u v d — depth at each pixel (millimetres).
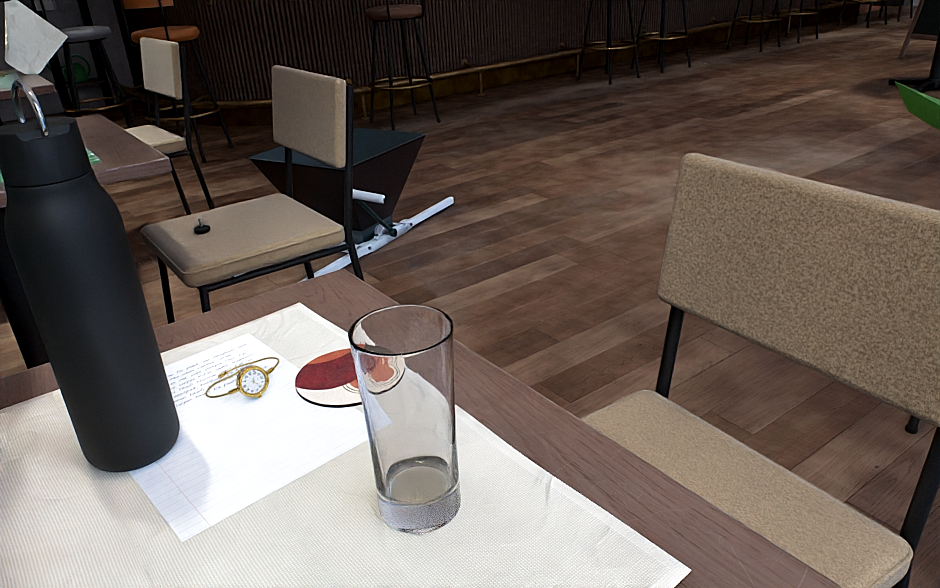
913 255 750
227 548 473
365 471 534
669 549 451
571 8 6238
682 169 983
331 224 1872
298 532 482
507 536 467
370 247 2865
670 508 483
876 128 4112
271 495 517
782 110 4639
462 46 5713
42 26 2713
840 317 826
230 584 446
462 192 3518
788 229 864
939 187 3173
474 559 451
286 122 1998
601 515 479
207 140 4878
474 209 3283
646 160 3815
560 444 550
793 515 859
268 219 1939
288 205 2036
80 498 527
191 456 562
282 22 4897
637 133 4334
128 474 548
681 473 937
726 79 5682
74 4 5995
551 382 1972
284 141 2030
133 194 3838
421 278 2639
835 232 816
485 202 3362
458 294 2500
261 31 4896
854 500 1506
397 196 2995
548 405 597
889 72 5544
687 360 2030
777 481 913
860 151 3728
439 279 2622
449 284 2578
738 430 1737
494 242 2911
